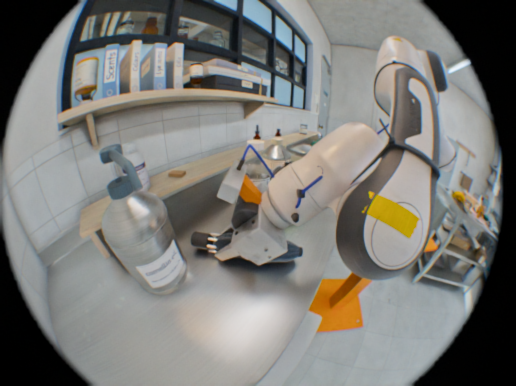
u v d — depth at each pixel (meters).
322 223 0.406
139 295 0.197
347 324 0.652
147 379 0.059
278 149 0.487
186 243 0.334
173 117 0.444
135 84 0.227
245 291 0.240
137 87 0.234
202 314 0.194
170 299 0.208
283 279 0.262
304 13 0.830
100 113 0.220
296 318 0.190
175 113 0.444
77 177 0.234
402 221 0.071
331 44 1.797
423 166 0.071
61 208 0.194
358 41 1.345
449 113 0.799
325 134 2.707
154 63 0.237
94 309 0.126
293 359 0.154
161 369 0.088
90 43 0.120
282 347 0.147
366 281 0.583
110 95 0.191
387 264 0.075
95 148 0.256
